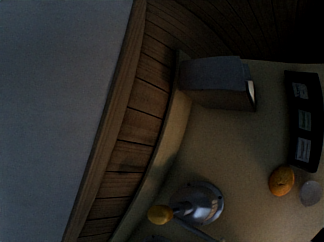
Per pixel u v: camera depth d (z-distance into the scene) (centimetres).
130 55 25.2
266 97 15.5
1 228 30.5
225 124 27.6
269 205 14.0
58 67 23.6
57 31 20.3
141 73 29.2
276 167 14.8
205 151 32.4
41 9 16.1
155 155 36.9
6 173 27.1
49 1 14.9
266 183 16.6
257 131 19.8
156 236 38.7
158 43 27.7
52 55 22.3
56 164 30.3
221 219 24.2
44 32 19.6
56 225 36.1
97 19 21.1
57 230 36.9
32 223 33.2
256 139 20.2
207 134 32.1
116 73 26.7
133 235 47.4
